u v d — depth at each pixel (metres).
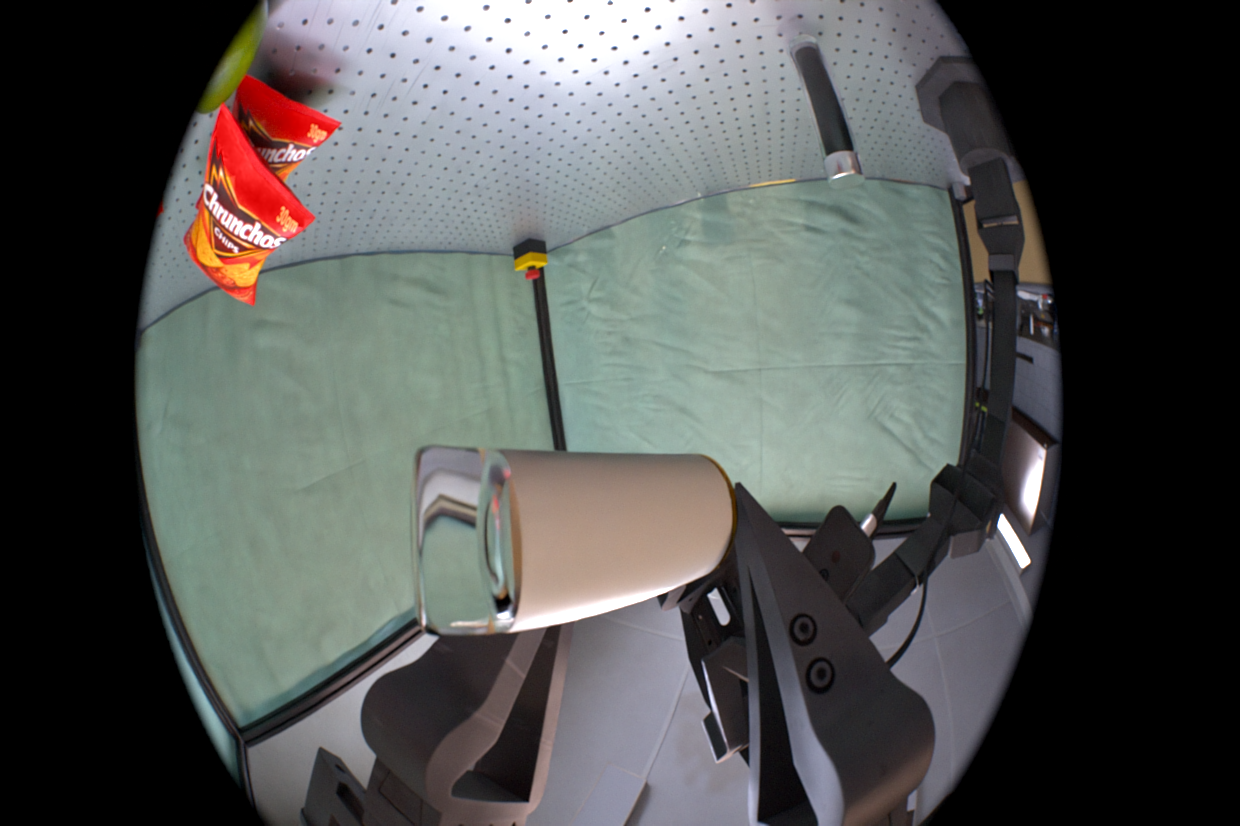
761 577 0.054
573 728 1.597
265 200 0.080
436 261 0.611
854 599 0.166
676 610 2.486
